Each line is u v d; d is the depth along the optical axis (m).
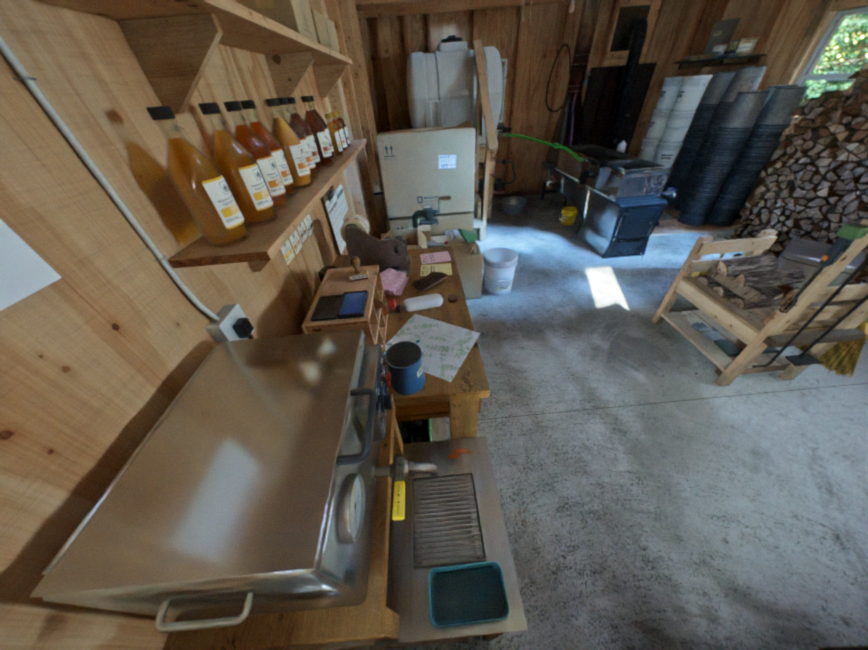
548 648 1.008
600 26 3.790
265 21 0.604
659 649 0.990
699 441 1.529
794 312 1.399
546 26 3.756
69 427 0.370
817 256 1.760
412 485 0.848
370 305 0.801
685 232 3.444
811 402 1.661
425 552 0.734
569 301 2.550
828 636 0.989
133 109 0.493
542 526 1.283
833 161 2.373
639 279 2.749
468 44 3.817
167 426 0.430
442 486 0.834
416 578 0.698
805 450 1.461
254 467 0.373
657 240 3.350
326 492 0.344
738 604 1.061
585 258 3.129
